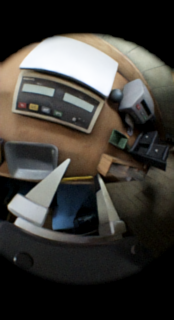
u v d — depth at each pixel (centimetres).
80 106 15.7
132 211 86.2
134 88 14.8
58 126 20.1
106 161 27.2
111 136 25.8
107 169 25.9
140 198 81.7
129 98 17.9
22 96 9.5
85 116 17.9
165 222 32.0
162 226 32.6
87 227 323.8
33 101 11.6
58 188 139.2
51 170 25.0
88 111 17.0
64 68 7.5
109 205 6.1
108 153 32.4
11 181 93.0
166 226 27.4
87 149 27.4
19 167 19.8
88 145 26.8
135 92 14.9
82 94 13.7
